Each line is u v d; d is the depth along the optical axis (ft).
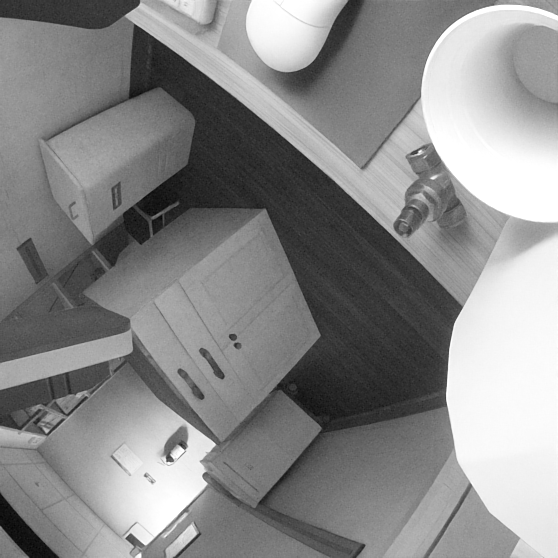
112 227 8.473
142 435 17.897
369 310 5.709
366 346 6.341
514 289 0.453
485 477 0.293
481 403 0.338
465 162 0.479
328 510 5.519
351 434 7.659
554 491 0.223
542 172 0.463
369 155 0.974
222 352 5.634
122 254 8.728
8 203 5.044
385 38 0.732
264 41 0.793
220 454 8.098
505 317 0.420
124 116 5.078
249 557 6.004
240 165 5.553
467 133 0.487
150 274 5.477
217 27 1.003
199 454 18.352
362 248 5.012
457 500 3.865
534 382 0.280
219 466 7.981
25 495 9.911
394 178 0.980
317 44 0.764
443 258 1.032
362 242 4.944
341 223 4.981
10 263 6.073
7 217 5.231
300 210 5.339
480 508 3.912
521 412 0.277
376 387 6.954
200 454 18.366
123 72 5.092
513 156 0.497
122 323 0.268
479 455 0.300
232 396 5.866
